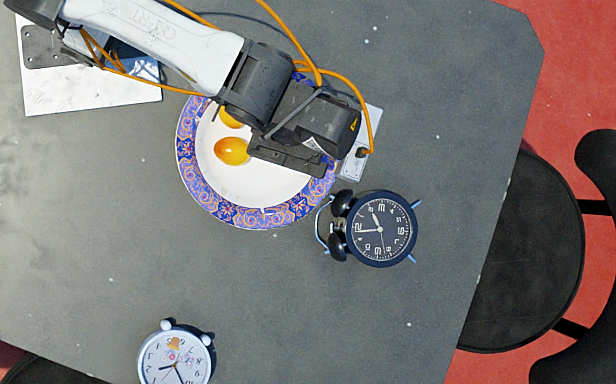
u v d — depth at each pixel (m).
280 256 1.187
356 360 1.155
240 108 0.787
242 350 1.160
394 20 1.253
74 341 1.166
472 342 1.379
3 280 1.184
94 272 1.185
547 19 2.278
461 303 1.168
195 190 1.149
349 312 1.169
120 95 1.226
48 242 1.194
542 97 2.234
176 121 1.227
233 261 1.186
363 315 1.167
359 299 1.172
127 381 1.154
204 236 1.194
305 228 1.194
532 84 1.231
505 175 1.204
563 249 1.400
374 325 1.164
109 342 1.165
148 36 0.791
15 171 1.215
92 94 1.227
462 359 2.097
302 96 0.821
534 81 1.232
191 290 1.179
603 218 2.164
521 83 1.231
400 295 1.172
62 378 1.370
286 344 1.161
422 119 1.223
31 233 1.197
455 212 1.195
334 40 1.248
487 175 1.205
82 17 0.792
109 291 1.180
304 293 1.175
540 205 1.417
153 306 1.175
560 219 1.411
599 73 2.245
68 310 1.175
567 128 2.216
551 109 2.227
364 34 1.249
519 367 2.088
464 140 1.216
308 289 1.176
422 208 1.197
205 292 1.178
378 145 1.216
